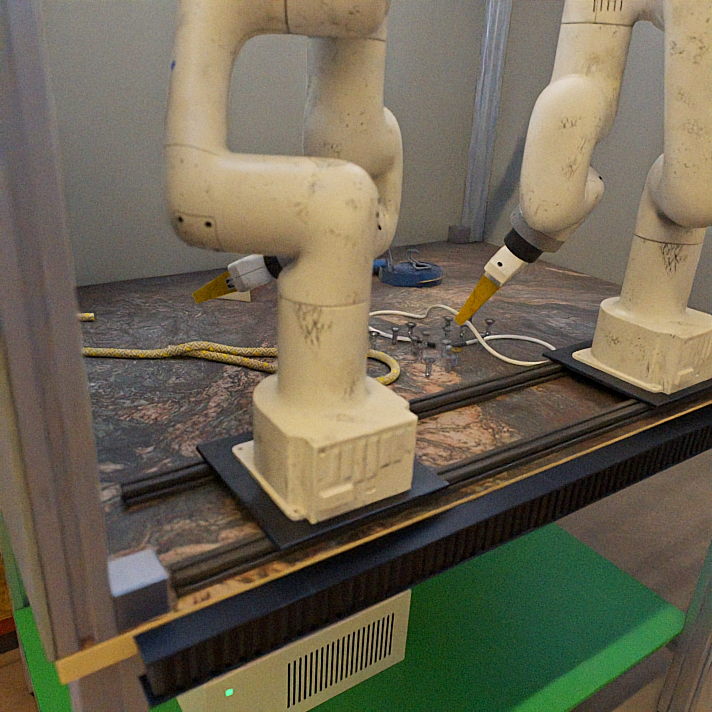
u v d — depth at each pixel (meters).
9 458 0.400
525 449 0.700
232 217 0.515
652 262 0.821
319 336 0.550
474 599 1.351
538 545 1.515
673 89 0.669
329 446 0.538
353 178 0.518
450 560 0.621
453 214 1.605
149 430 0.739
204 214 0.515
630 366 0.848
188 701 1.043
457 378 0.901
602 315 0.879
